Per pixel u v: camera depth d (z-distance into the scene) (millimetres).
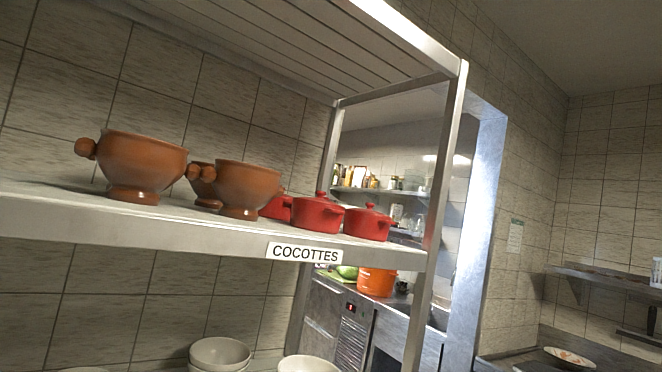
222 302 849
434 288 2615
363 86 868
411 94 2564
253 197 491
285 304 958
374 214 639
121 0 675
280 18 626
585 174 1959
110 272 704
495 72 1578
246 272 884
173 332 783
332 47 696
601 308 1773
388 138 3414
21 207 291
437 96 2505
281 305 950
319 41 682
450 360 1642
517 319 1821
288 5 580
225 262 849
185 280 794
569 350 1836
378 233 644
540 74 1860
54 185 452
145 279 743
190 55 779
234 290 866
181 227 370
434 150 2901
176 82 764
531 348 1872
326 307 2668
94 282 688
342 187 3416
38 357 641
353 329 2381
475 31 1466
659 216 1666
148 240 351
